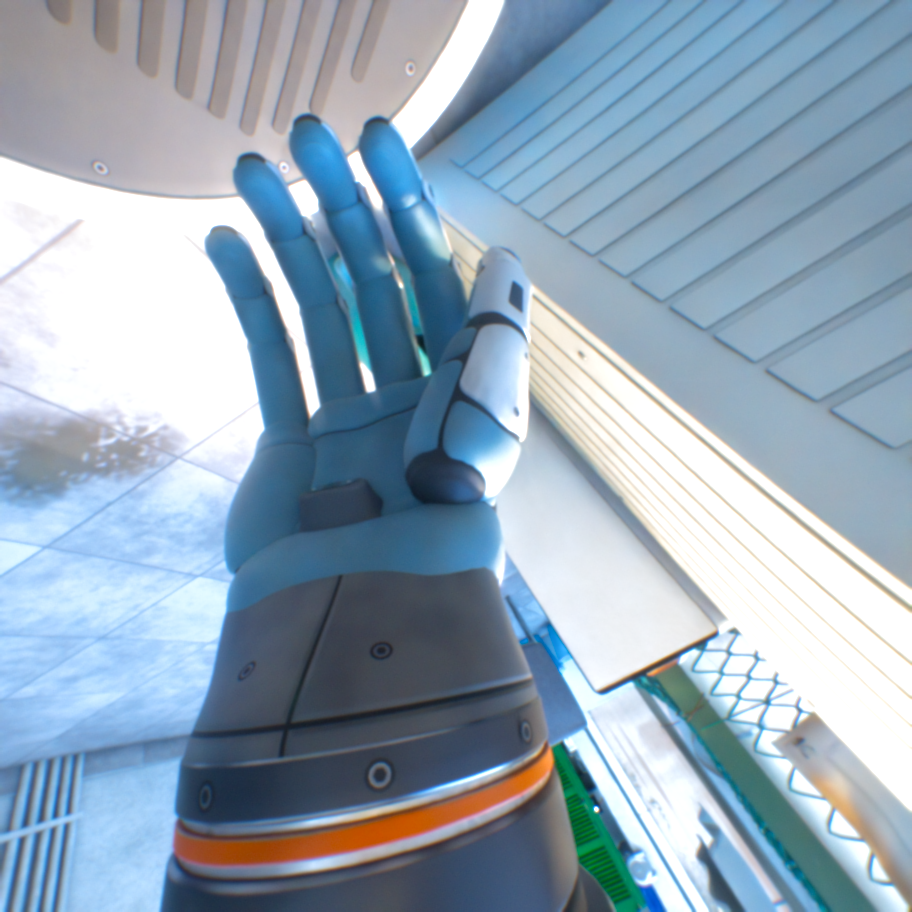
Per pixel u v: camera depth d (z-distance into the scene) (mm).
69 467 755
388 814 54
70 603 1034
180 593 1177
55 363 623
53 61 266
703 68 416
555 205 416
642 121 416
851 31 363
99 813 1715
